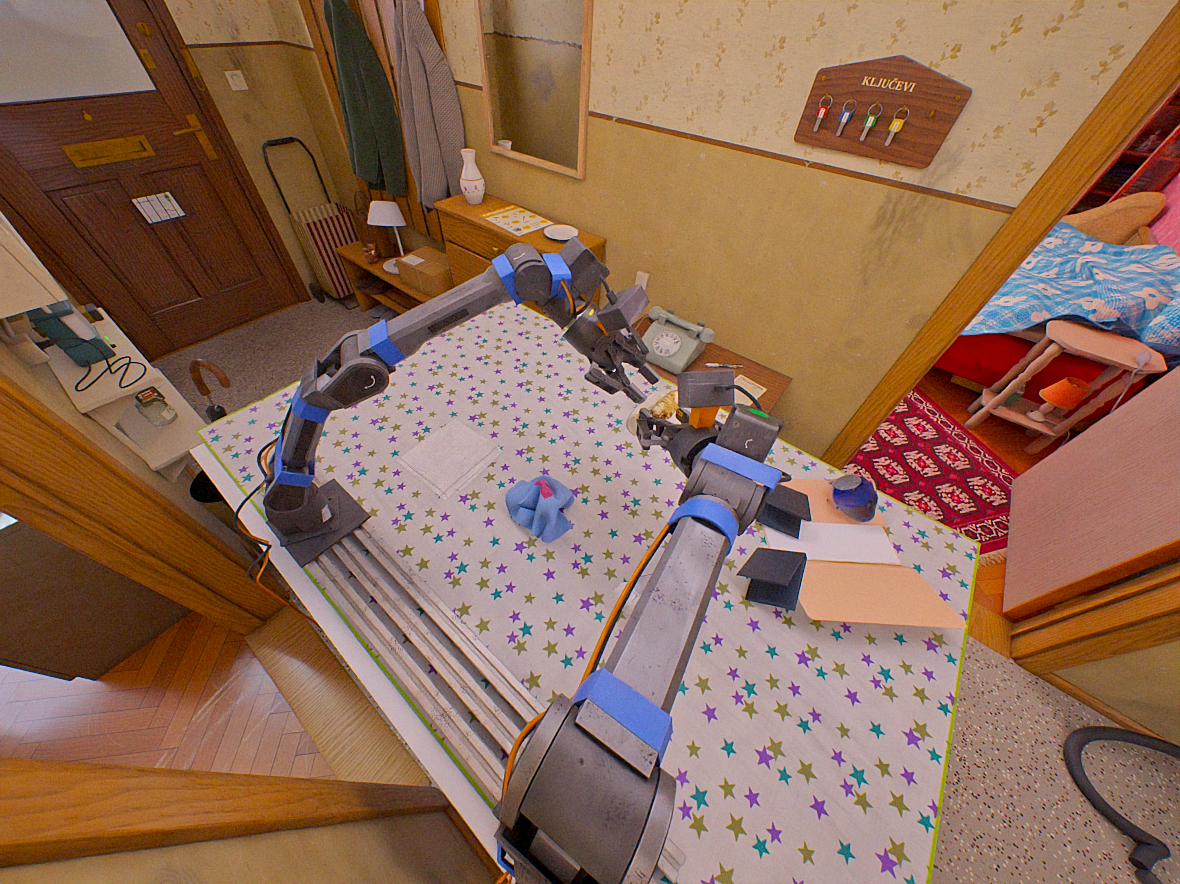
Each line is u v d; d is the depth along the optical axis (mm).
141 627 1407
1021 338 2286
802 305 1304
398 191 2200
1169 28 680
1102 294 2041
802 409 1510
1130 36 713
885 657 703
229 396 2286
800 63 992
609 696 250
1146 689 1307
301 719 1324
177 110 2056
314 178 2640
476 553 796
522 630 707
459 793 565
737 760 601
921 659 704
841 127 993
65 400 1086
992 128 864
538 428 1024
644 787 222
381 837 692
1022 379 2096
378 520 835
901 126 929
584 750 230
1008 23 781
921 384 2631
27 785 264
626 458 972
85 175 1932
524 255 565
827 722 637
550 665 673
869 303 1185
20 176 1797
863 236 1106
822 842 546
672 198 1371
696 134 1219
